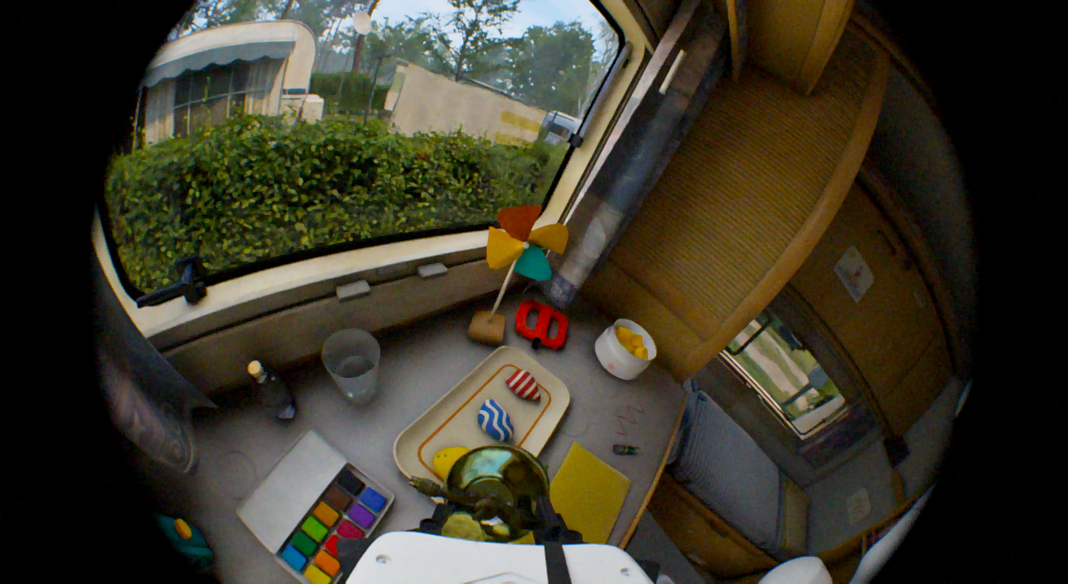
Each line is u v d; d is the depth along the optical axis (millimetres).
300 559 86
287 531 106
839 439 609
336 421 237
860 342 521
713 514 633
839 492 467
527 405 374
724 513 619
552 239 323
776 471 808
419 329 403
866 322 496
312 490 160
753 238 425
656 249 574
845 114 189
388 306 315
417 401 312
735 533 559
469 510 124
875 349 456
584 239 462
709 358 534
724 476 729
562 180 523
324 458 195
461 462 159
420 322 414
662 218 546
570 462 316
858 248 494
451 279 380
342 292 236
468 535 70
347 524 148
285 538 94
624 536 250
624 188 396
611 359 487
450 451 256
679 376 593
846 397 642
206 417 121
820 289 651
